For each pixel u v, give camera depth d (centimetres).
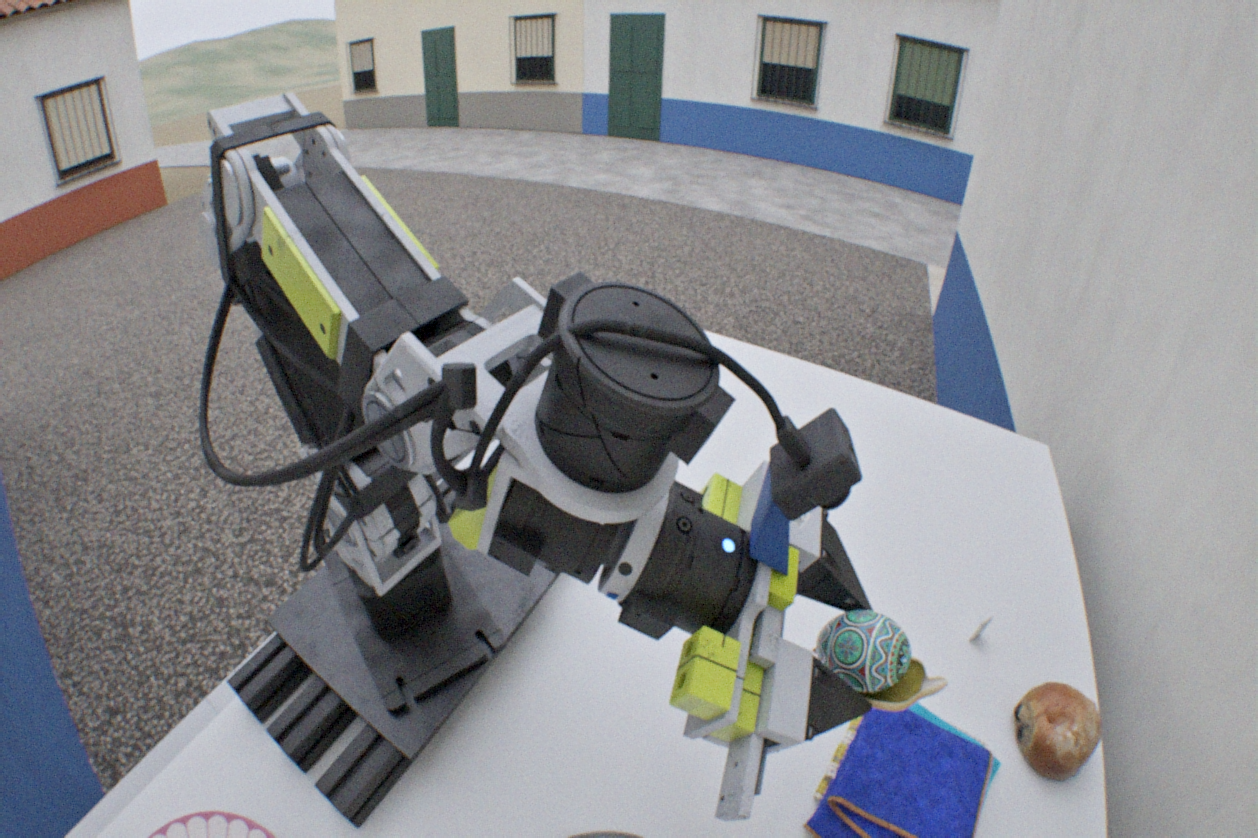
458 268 374.2
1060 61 120.3
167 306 338.2
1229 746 26.3
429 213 498.9
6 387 245.2
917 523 66.2
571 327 17.3
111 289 381.1
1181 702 35.9
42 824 52.5
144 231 550.0
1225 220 43.3
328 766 40.2
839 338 301.0
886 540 64.0
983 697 45.3
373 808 37.5
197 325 308.4
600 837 37.6
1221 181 44.0
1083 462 80.1
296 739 38.2
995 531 64.3
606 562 24.7
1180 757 32.5
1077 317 95.8
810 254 422.9
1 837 38.7
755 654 22.0
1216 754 27.6
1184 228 54.3
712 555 23.4
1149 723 40.0
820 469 19.7
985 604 54.8
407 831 36.7
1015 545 62.0
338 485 37.2
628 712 46.9
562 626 54.5
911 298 360.8
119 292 372.5
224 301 30.8
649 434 17.3
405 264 28.2
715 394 18.1
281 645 45.7
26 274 467.0
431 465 24.3
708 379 18.2
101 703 108.7
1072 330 97.7
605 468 19.0
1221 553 36.9
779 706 20.6
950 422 85.3
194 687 120.7
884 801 35.9
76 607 132.0
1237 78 37.7
